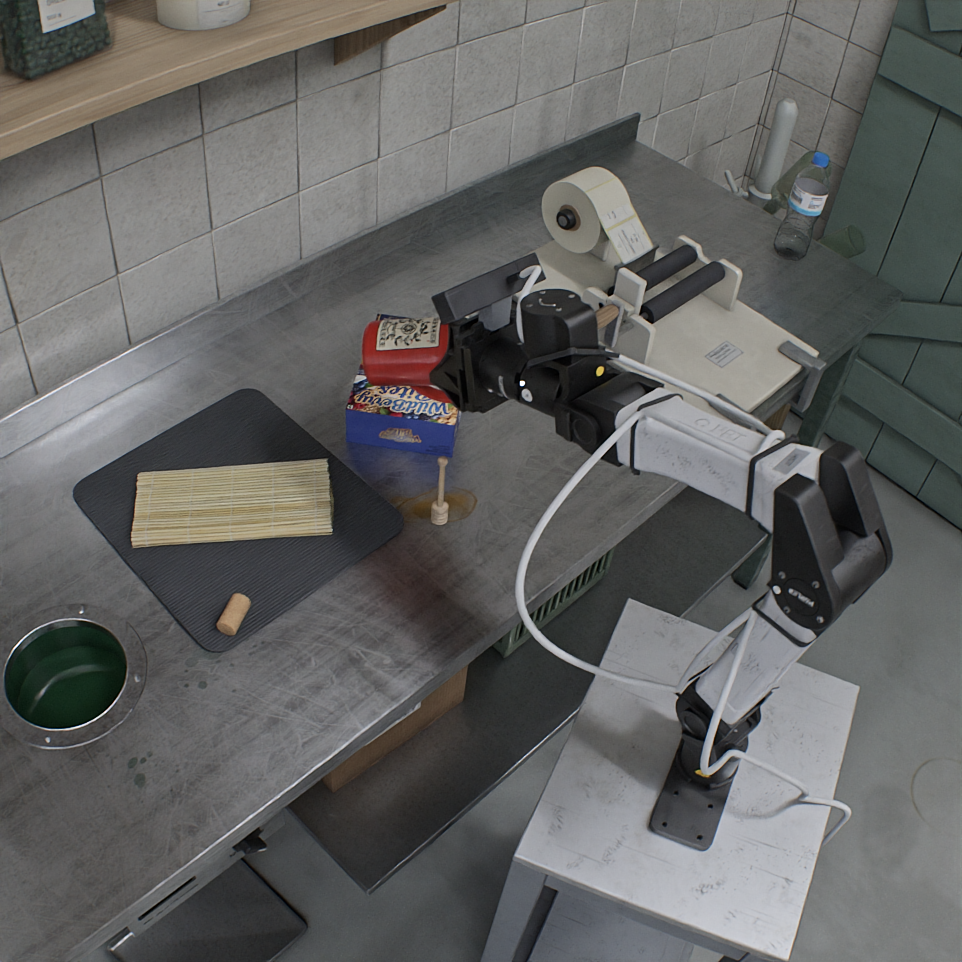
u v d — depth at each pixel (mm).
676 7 1831
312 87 1335
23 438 1280
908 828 1935
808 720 1141
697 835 1028
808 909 1812
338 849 1634
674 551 2119
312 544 1215
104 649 1156
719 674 951
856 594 783
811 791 1080
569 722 1856
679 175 1872
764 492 786
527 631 1915
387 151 1525
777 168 1995
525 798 1938
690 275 1498
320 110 1373
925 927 1789
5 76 884
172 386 1382
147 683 1074
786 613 808
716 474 832
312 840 1842
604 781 1075
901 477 2554
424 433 1305
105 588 1151
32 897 899
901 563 2410
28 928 877
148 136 1188
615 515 1291
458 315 955
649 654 1188
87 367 1343
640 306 1426
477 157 1693
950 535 2486
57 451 1286
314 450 1316
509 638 1857
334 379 1415
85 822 959
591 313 918
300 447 1318
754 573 2265
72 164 1130
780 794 1076
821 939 1771
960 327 2187
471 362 1010
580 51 1710
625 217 1498
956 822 1947
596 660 1926
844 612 2297
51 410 1290
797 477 763
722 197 1834
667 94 2001
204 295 1430
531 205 1751
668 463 873
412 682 1107
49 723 1085
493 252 1646
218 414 1346
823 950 1756
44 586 1144
